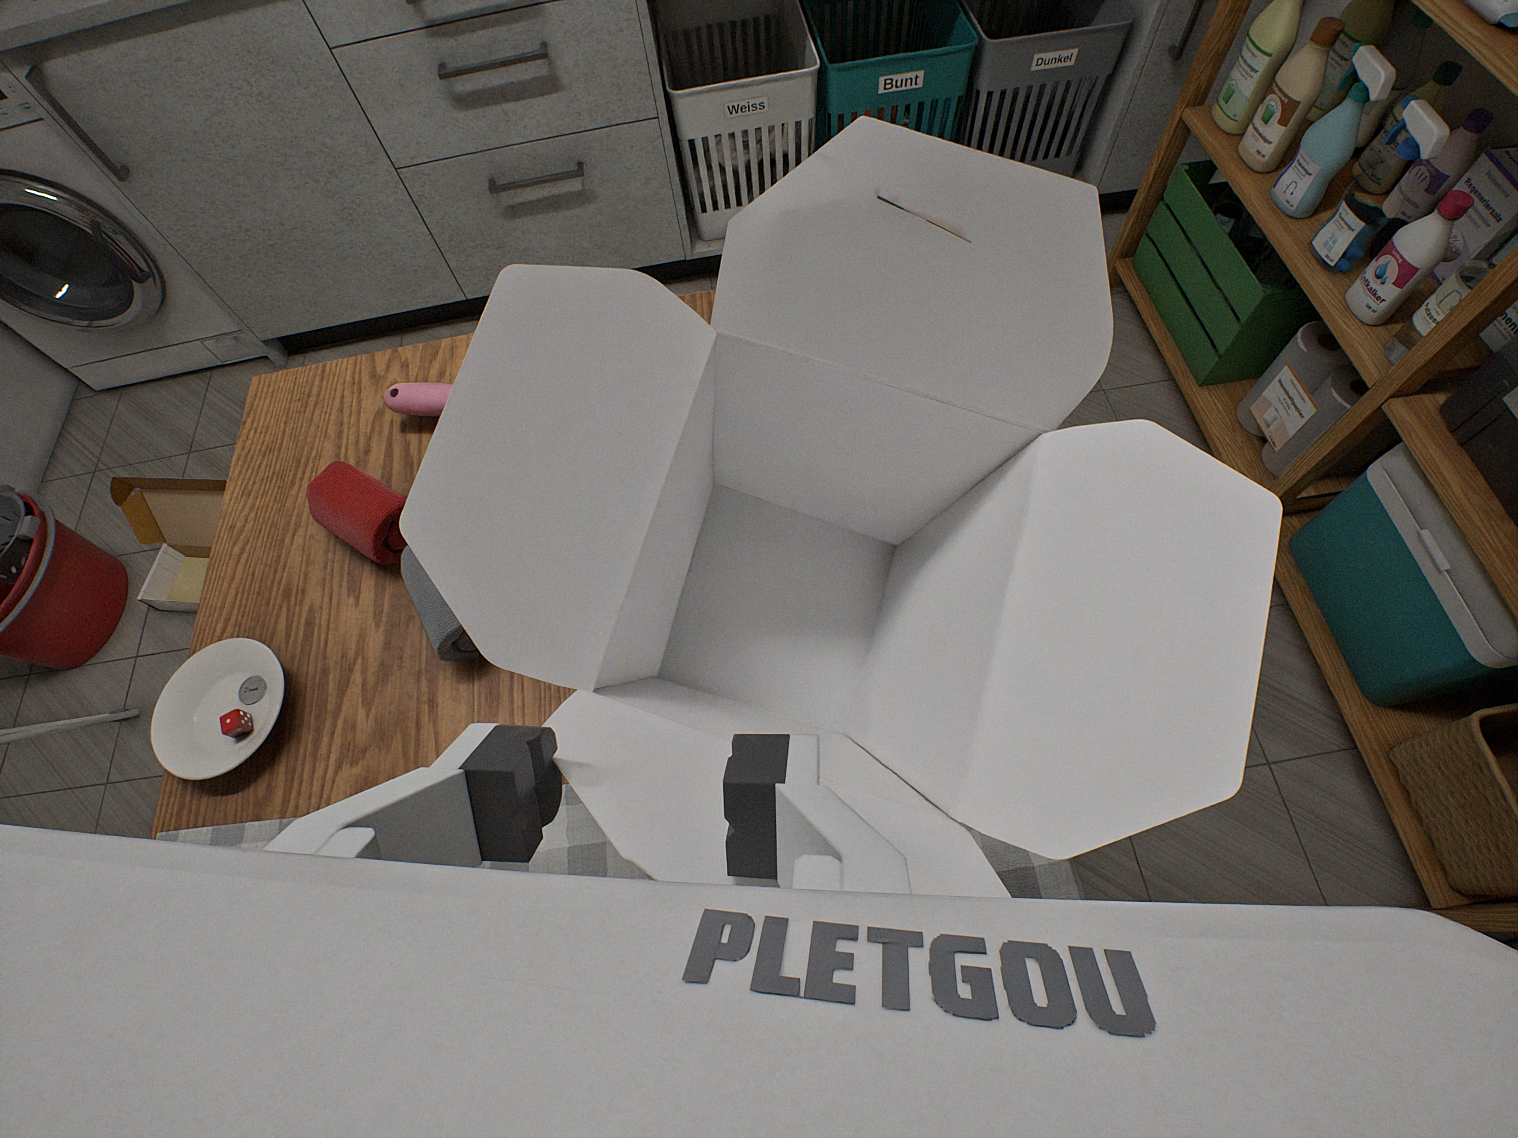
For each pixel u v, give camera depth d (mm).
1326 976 56
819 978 59
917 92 1527
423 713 516
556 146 1516
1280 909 65
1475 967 56
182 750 505
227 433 1882
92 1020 56
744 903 69
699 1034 55
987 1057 52
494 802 111
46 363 1943
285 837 92
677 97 1476
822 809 96
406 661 535
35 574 1443
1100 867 1224
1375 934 60
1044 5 1822
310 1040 55
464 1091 51
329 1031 56
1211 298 1423
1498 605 935
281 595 572
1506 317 1014
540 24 1297
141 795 1457
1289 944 59
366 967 62
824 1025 55
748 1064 52
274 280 1710
